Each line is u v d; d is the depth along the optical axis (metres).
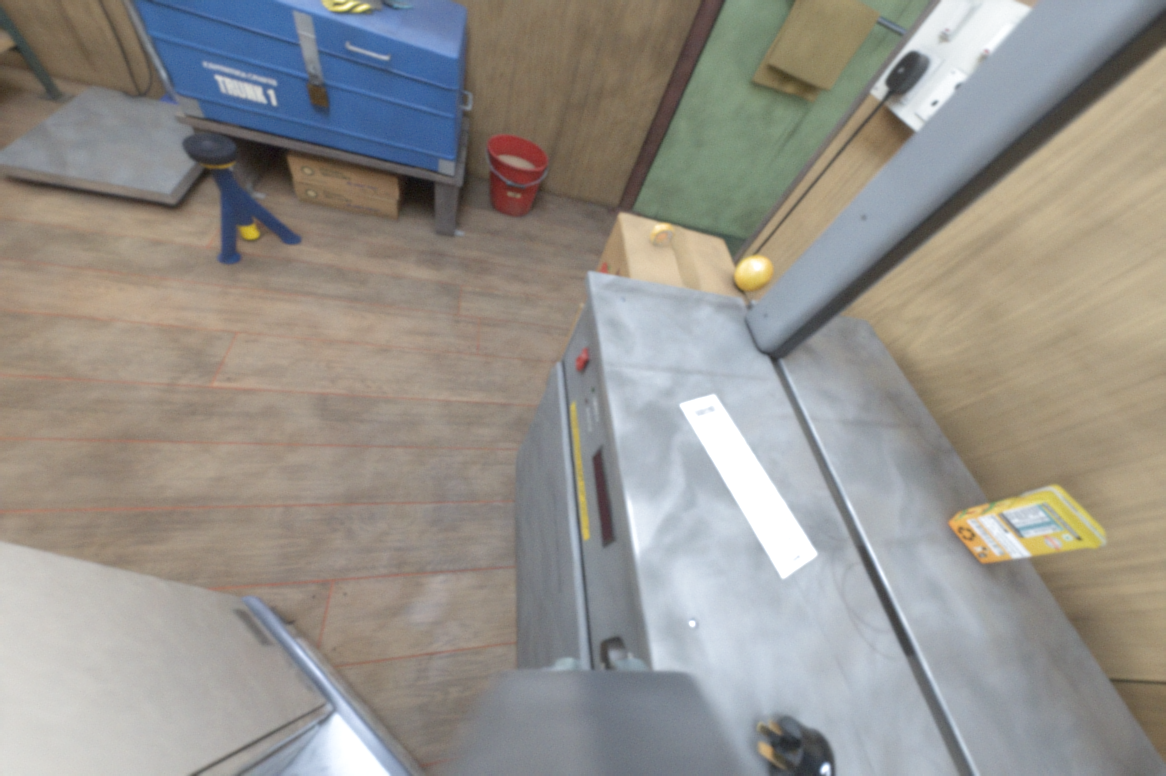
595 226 1.933
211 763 0.296
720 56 1.561
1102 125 0.482
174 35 0.981
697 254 0.928
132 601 0.373
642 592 0.327
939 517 0.485
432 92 1.141
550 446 0.667
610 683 0.053
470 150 1.759
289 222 1.359
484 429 1.155
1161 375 0.427
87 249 1.088
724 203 2.131
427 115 1.189
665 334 0.517
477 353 1.298
